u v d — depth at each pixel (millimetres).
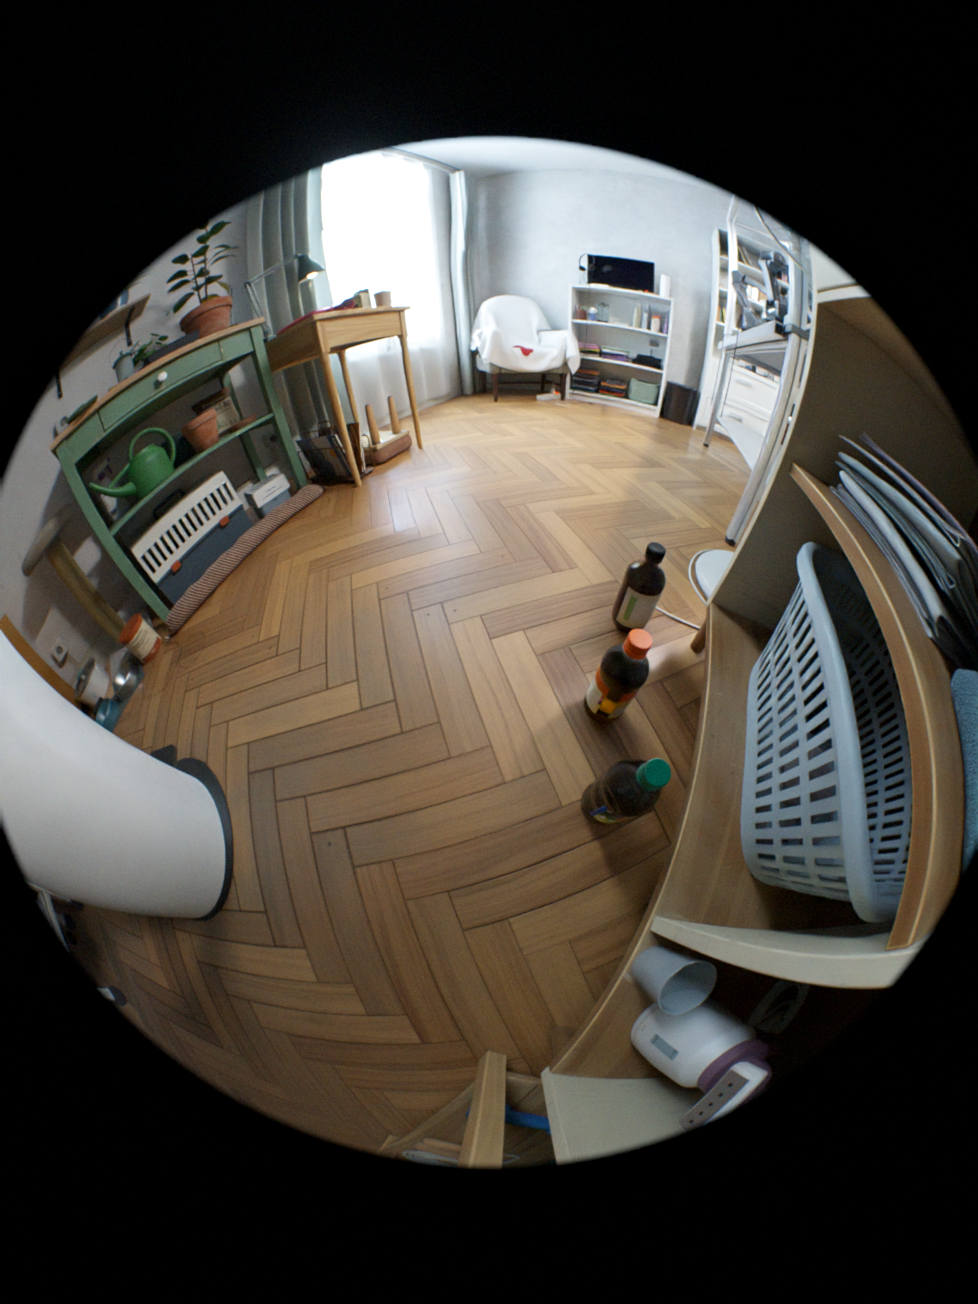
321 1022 186
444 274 1115
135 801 197
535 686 527
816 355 97
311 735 485
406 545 773
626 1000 168
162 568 627
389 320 679
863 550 120
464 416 1586
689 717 475
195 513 833
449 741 477
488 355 1468
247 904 299
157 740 459
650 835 374
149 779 249
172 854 222
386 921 317
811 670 209
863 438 115
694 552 734
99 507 407
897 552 102
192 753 451
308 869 353
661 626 590
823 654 178
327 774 445
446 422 1516
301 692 535
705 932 144
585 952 283
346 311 513
